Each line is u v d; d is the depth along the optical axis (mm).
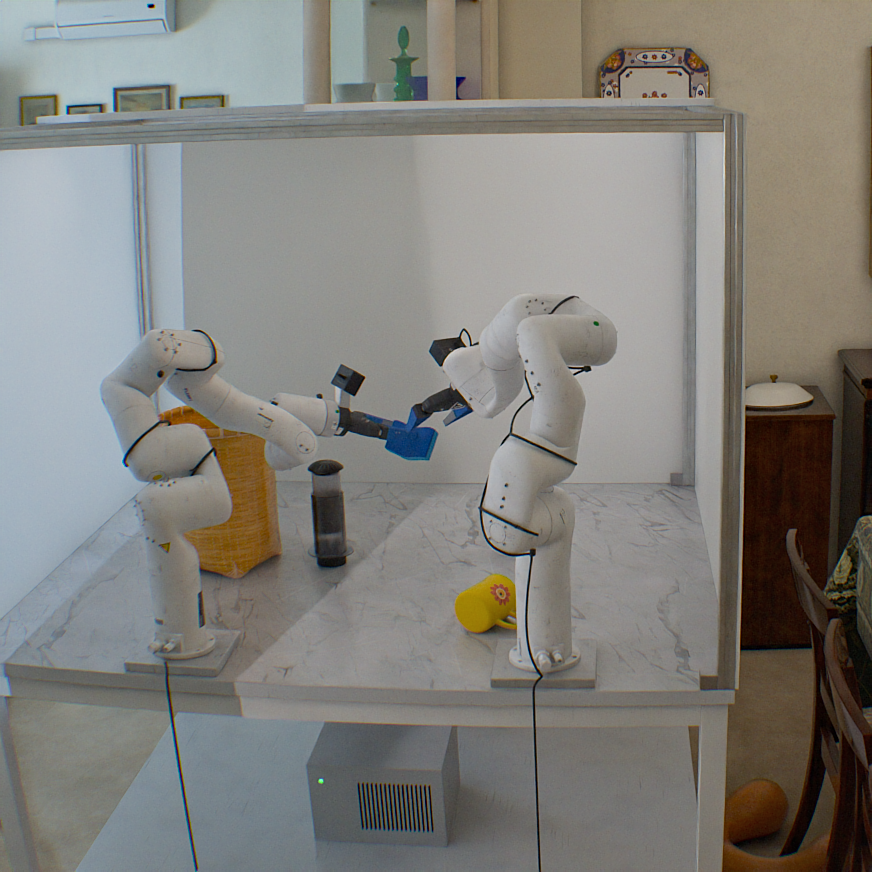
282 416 2595
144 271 3361
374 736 3006
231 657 2351
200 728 3421
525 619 2141
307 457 2610
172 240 3379
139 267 3360
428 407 2676
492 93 4392
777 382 4632
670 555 2929
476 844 2899
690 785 3179
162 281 3396
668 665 2352
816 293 4836
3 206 2535
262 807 3022
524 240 3378
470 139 3340
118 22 8246
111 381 2416
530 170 3352
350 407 3445
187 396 2544
